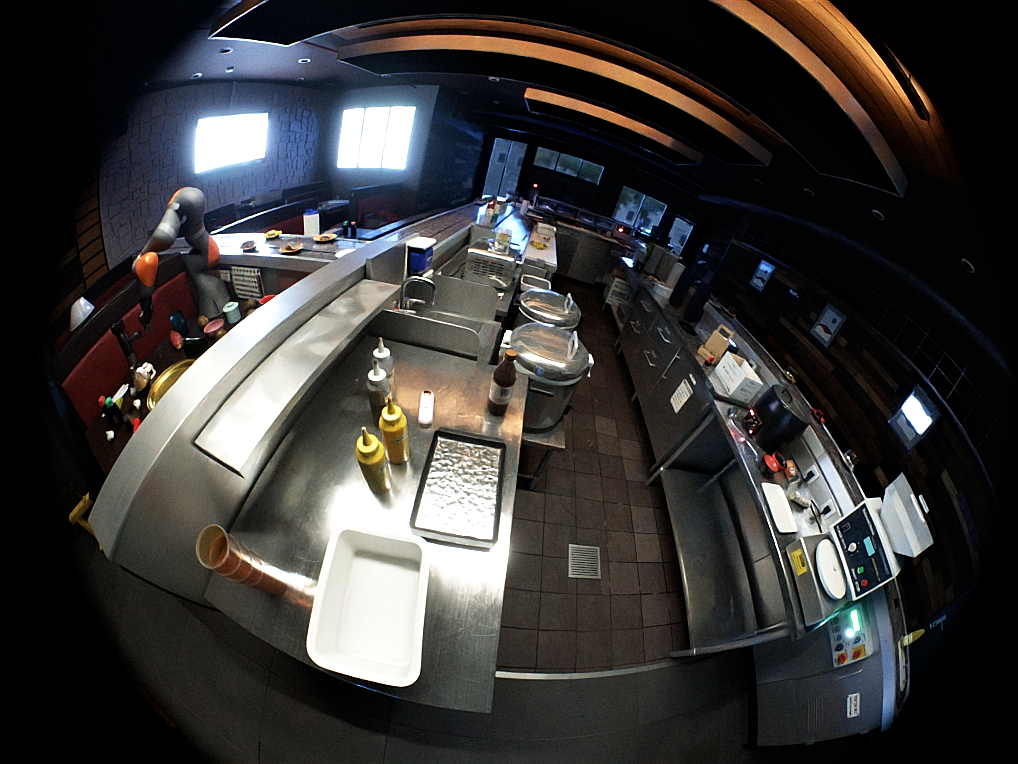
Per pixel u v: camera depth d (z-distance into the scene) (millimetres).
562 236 4241
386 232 1525
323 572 344
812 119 574
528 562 1372
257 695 377
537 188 7294
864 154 446
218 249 865
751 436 1271
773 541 795
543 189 7571
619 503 1795
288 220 1993
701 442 1730
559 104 2570
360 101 2894
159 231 387
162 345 713
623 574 1419
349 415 702
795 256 3139
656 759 545
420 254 1039
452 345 1003
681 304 2475
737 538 1532
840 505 854
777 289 3651
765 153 1532
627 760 562
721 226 6813
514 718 740
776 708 518
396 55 1290
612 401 2599
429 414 756
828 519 888
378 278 888
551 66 1462
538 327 1289
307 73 1508
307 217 1409
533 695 846
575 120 3140
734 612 1087
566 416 2290
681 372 1865
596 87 1703
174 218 445
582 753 610
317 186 3611
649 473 2056
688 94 1485
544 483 1778
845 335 2291
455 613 441
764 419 1189
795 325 3236
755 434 1240
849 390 2182
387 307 1040
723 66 649
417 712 666
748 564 1347
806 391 2921
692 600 1141
